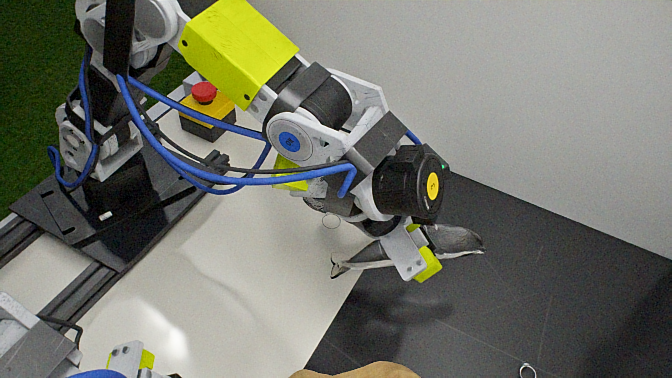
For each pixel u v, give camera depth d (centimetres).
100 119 56.0
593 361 62.6
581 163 71.1
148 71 48.9
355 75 80.9
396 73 76.8
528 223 77.2
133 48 44.0
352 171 39.7
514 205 79.5
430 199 43.6
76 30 47.9
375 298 67.0
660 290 70.2
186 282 67.1
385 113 45.3
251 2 81.9
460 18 66.3
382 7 70.9
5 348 26.8
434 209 44.3
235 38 41.7
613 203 72.6
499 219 77.4
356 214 49.0
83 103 53.8
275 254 70.8
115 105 53.6
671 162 64.7
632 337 65.1
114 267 63.8
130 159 67.6
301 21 79.4
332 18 76.2
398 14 70.3
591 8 57.9
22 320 27.3
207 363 59.8
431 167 43.6
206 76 43.0
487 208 78.8
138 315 63.5
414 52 72.9
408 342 63.0
